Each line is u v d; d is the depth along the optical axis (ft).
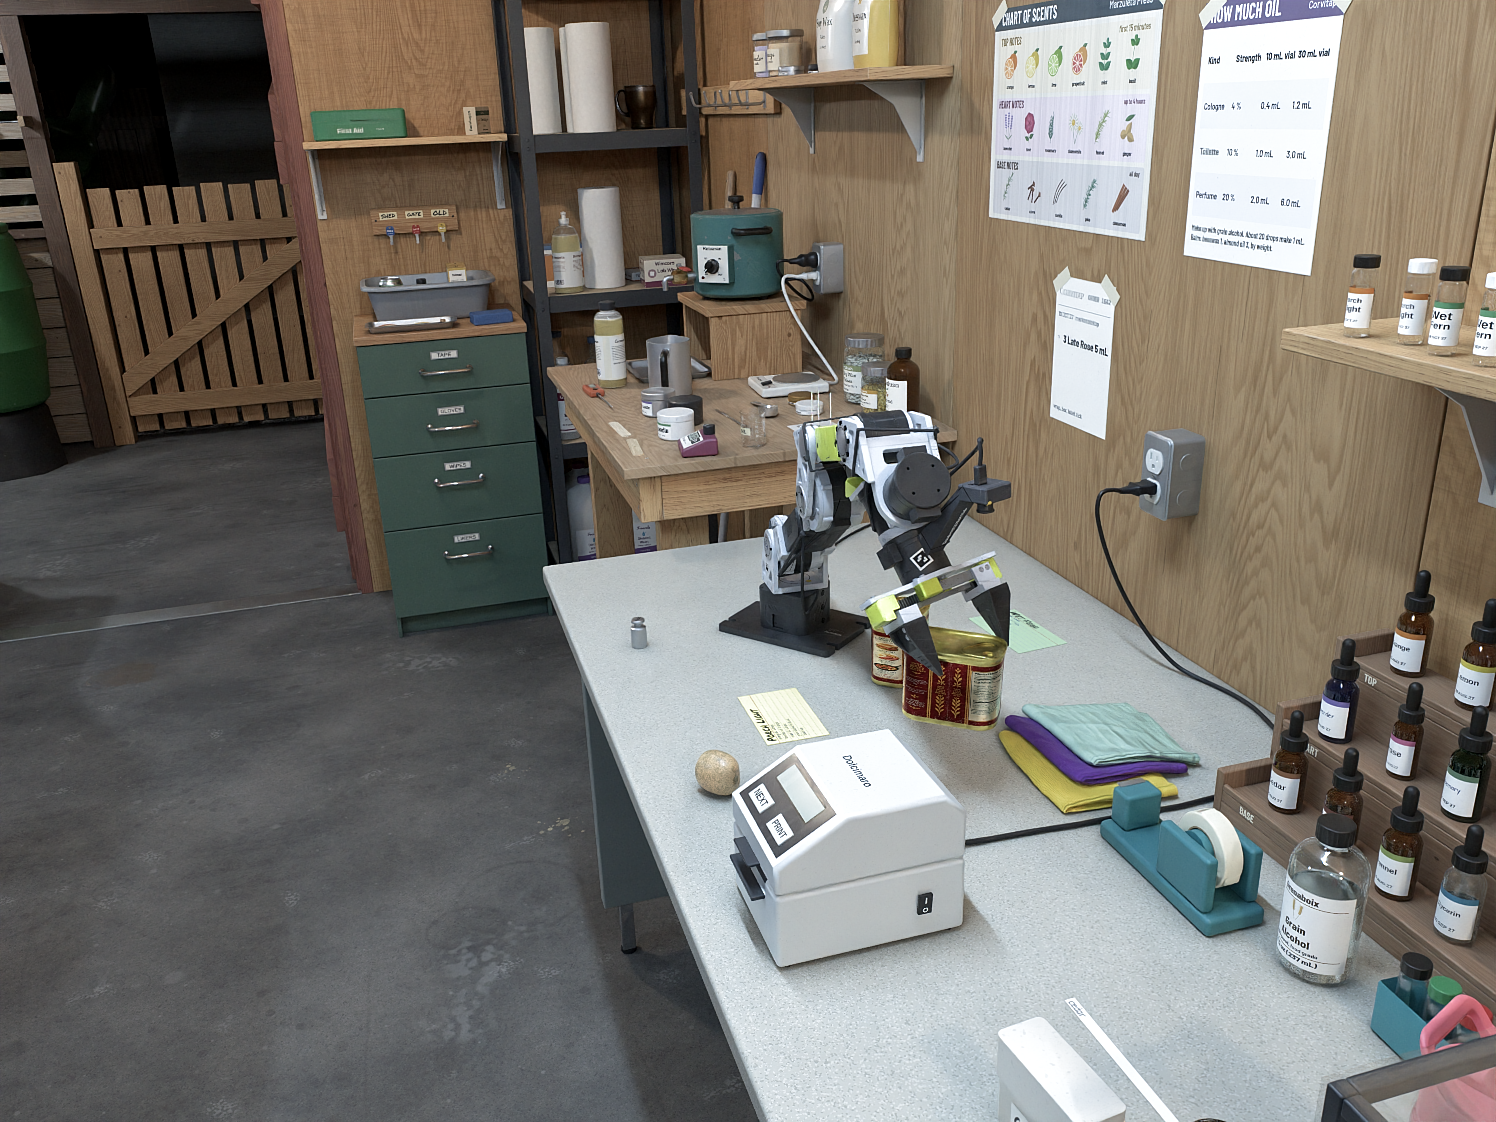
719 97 10.407
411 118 11.526
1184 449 4.804
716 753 4.191
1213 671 4.970
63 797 9.195
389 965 7.231
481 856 8.258
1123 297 5.227
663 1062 6.414
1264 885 3.639
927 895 3.390
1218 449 4.751
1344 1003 3.161
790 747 4.524
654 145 10.984
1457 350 3.253
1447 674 3.822
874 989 3.277
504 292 12.302
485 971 7.148
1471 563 3.678
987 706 3.937
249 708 10.480
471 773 9.305
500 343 11.063
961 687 3.932
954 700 3.958
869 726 4.653
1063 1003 3.200
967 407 6.802
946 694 3.960
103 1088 6.388
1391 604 4.005
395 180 11.666
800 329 8.511
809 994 3.268
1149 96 4.867
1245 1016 3.130
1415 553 3.880
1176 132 4.740
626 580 6.190
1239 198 4.442
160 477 17.511
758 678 5.078
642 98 11.550
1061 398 5.819
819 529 4.718
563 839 8.415
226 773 9.444
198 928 7.632
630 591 6.047
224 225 18.745
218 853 8.410
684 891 3.718
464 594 11.754
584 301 11.267
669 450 6.784
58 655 11.692
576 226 12.290
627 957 7.219
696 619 5.686
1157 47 4.777
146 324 19.003
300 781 9.288
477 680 10.833
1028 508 6.282
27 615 12.692
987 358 6.496
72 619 12.541
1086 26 5.217
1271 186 4.276
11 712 10.578
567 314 12.556
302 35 11.041
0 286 16.925
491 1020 6.759
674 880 3.776
